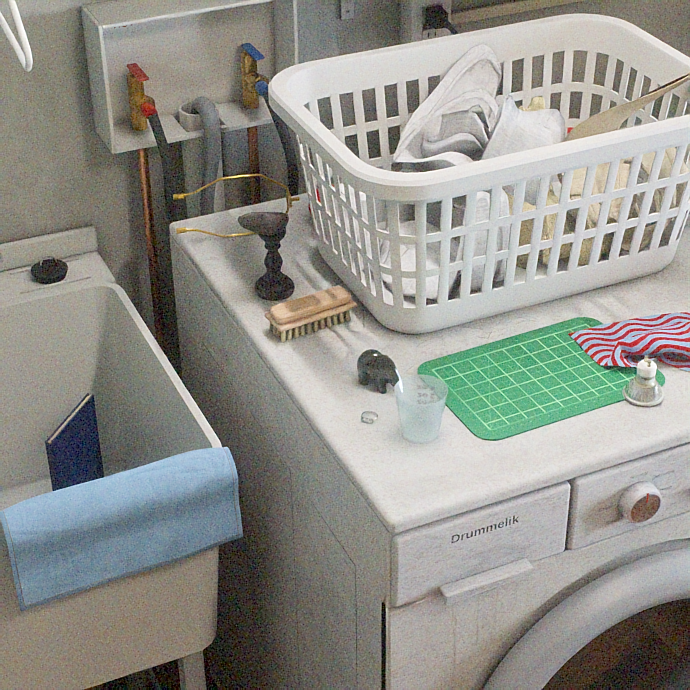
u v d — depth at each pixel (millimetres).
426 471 1654
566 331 1888
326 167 1869
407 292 1945
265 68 2275
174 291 2213
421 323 1869
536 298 1931
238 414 2047
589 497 1696
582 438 1703
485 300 1891
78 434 2193
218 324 2027
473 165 1722
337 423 1731
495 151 1888
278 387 1838
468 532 1638
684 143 1863
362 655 1790
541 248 1873
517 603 1747
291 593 2017
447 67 2058
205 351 2125
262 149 2355
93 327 2252
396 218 1756
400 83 2036
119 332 2235
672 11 2564
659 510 1764
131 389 2234
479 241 1887
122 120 2217
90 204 2275
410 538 1603
